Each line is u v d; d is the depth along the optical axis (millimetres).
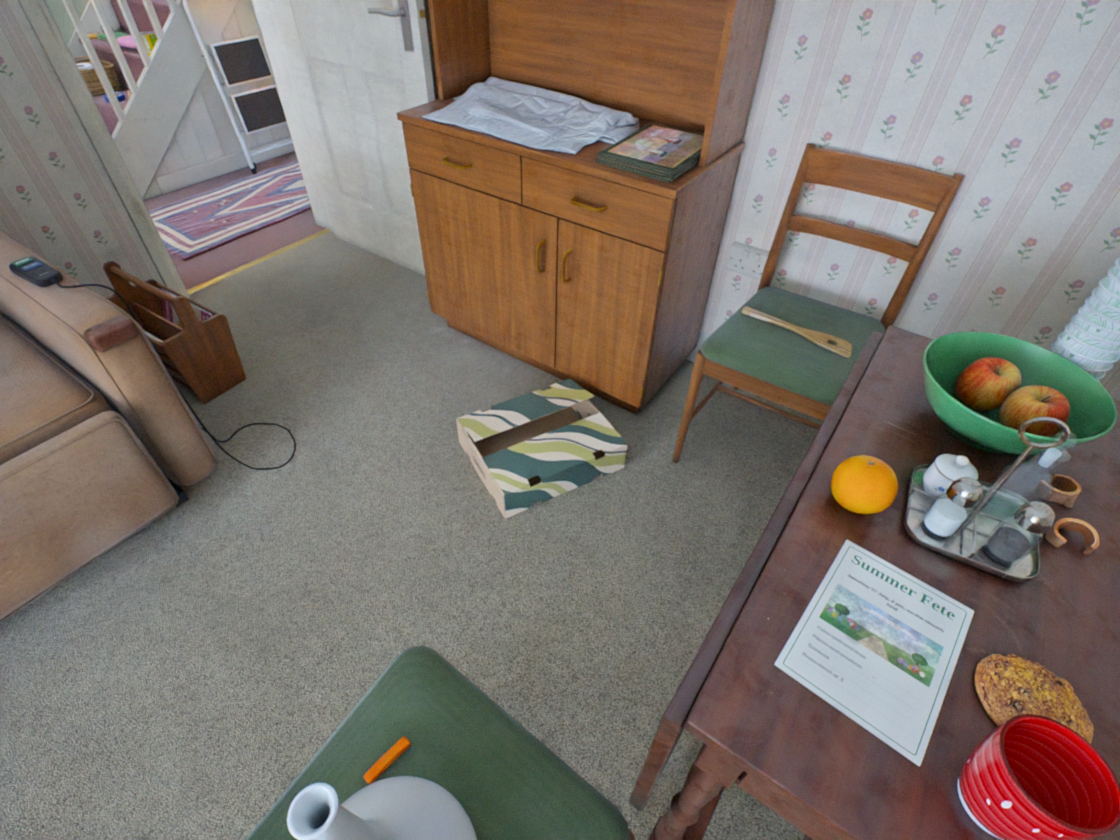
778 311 1603
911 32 1304
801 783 537
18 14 1665
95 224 2024
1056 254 1375
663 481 1760
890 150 1452
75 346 1247
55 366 1373
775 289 1691
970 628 651
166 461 1476
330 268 2642
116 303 1969
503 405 1827
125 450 1326
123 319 1240
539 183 1600
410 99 2060
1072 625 655
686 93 1634
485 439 1872
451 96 1871
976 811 503
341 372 2108
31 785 1160
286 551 1560
